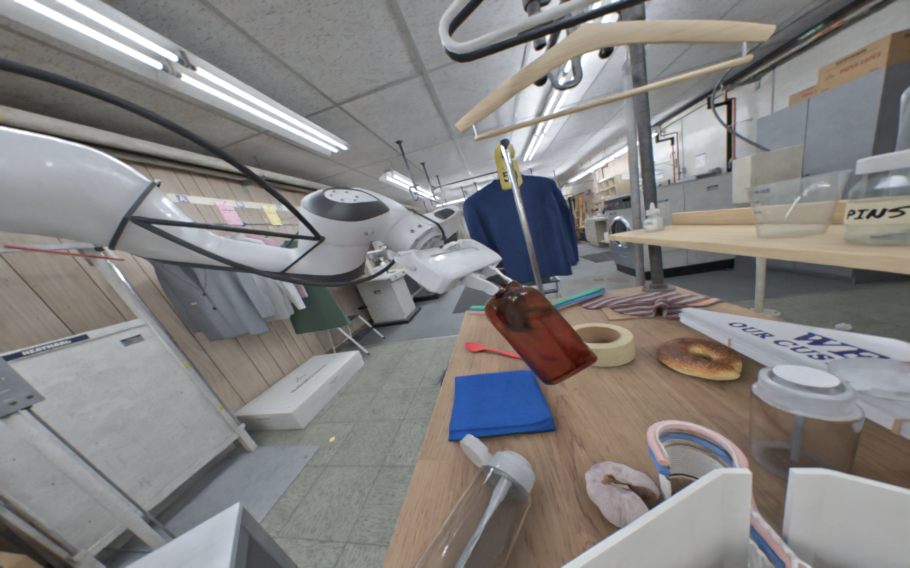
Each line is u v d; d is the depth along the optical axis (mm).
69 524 886
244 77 1262
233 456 1458
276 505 1100
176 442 1191
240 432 1432
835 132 1770
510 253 1489
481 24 1245
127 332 1139
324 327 2149
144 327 1195
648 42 372
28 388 662
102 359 1052
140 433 1095
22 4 757
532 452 301
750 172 1476
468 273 335
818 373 203
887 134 1592
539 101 2208
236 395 1727
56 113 1241
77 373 985
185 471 1193
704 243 388
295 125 1723
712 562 154
